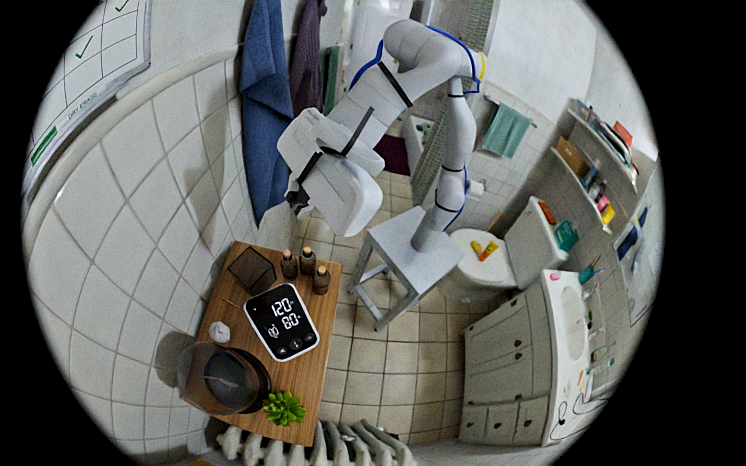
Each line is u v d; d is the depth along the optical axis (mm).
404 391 954
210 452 271
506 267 1084
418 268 818
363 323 1236
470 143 520
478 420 581
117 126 146
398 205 1933
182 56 215
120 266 187
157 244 282
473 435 526
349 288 1314
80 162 93
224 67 347
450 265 841
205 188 423
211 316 431
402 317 1281
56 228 59
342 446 381
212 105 362
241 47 360
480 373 793
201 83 299
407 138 2534
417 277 792
